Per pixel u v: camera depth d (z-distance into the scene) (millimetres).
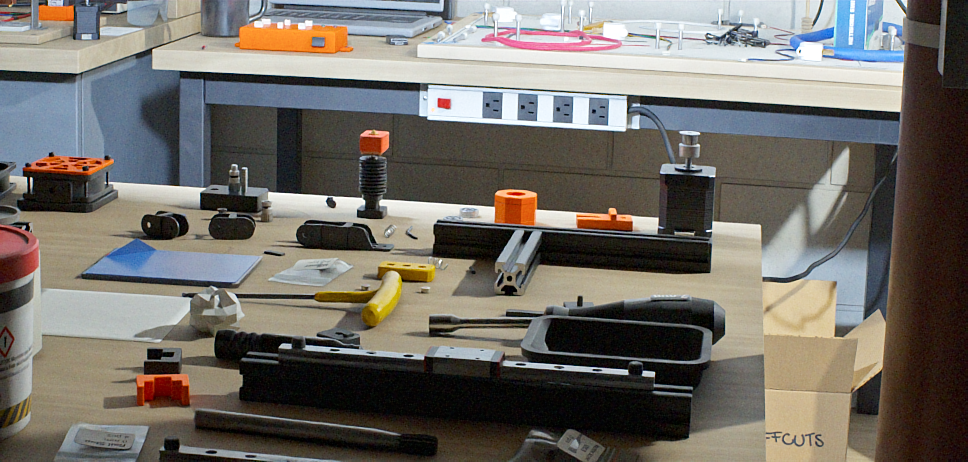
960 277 1012
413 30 2850
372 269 1231
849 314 3231
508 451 873
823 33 2796
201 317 1048
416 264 1213
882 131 2513
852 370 2686
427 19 3000
